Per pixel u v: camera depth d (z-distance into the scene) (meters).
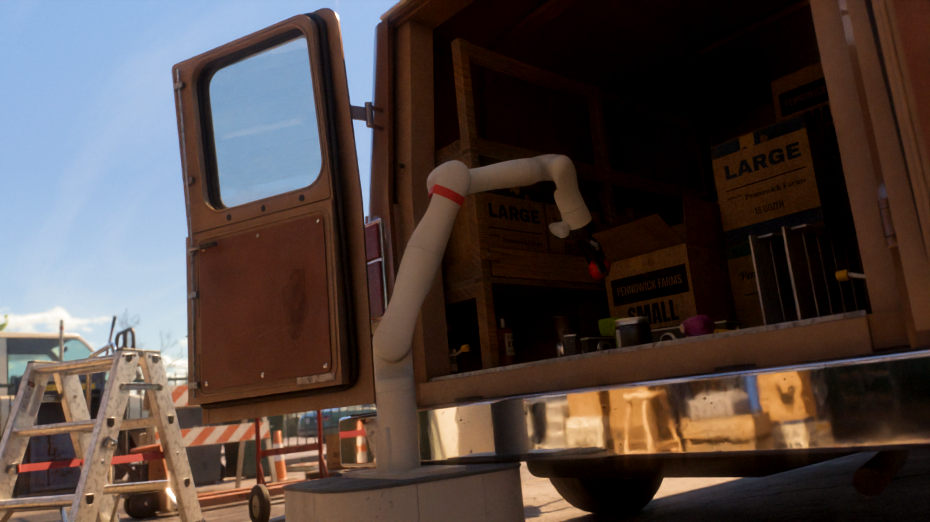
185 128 2.660
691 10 2.965
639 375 1.672
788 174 2.311
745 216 2.406
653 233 2.334
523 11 2.806
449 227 1.797
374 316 2.382
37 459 7.119
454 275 2.400
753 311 2.358
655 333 2.081
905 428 1.138
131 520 4.727
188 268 2.593
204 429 5.922
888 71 1.176
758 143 2.391
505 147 2.508
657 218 2.272
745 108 3.962
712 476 1.671
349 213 2.383
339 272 2.314
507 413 1.711
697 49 3.292
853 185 1.397
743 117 4.008
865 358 1.187
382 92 2.533
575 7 2.827
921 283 1.184
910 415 1.135
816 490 3.045
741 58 3.420
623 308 2.477
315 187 2.389
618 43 3.144
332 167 2.381
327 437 6.219
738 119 4.019
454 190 1.800
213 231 2.562
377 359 1.771
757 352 1.477
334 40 2.444
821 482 3.280
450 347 2.518
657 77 3.424
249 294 2.441
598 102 2.935
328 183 2.362
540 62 3.141
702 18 3.032
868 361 1.182
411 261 1.754
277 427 8.535
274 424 8.519
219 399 2.444
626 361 1.700
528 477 4.835
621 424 1.479
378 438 1.701
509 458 1.699
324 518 1.469
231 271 2.491
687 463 1.692
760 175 2.378
